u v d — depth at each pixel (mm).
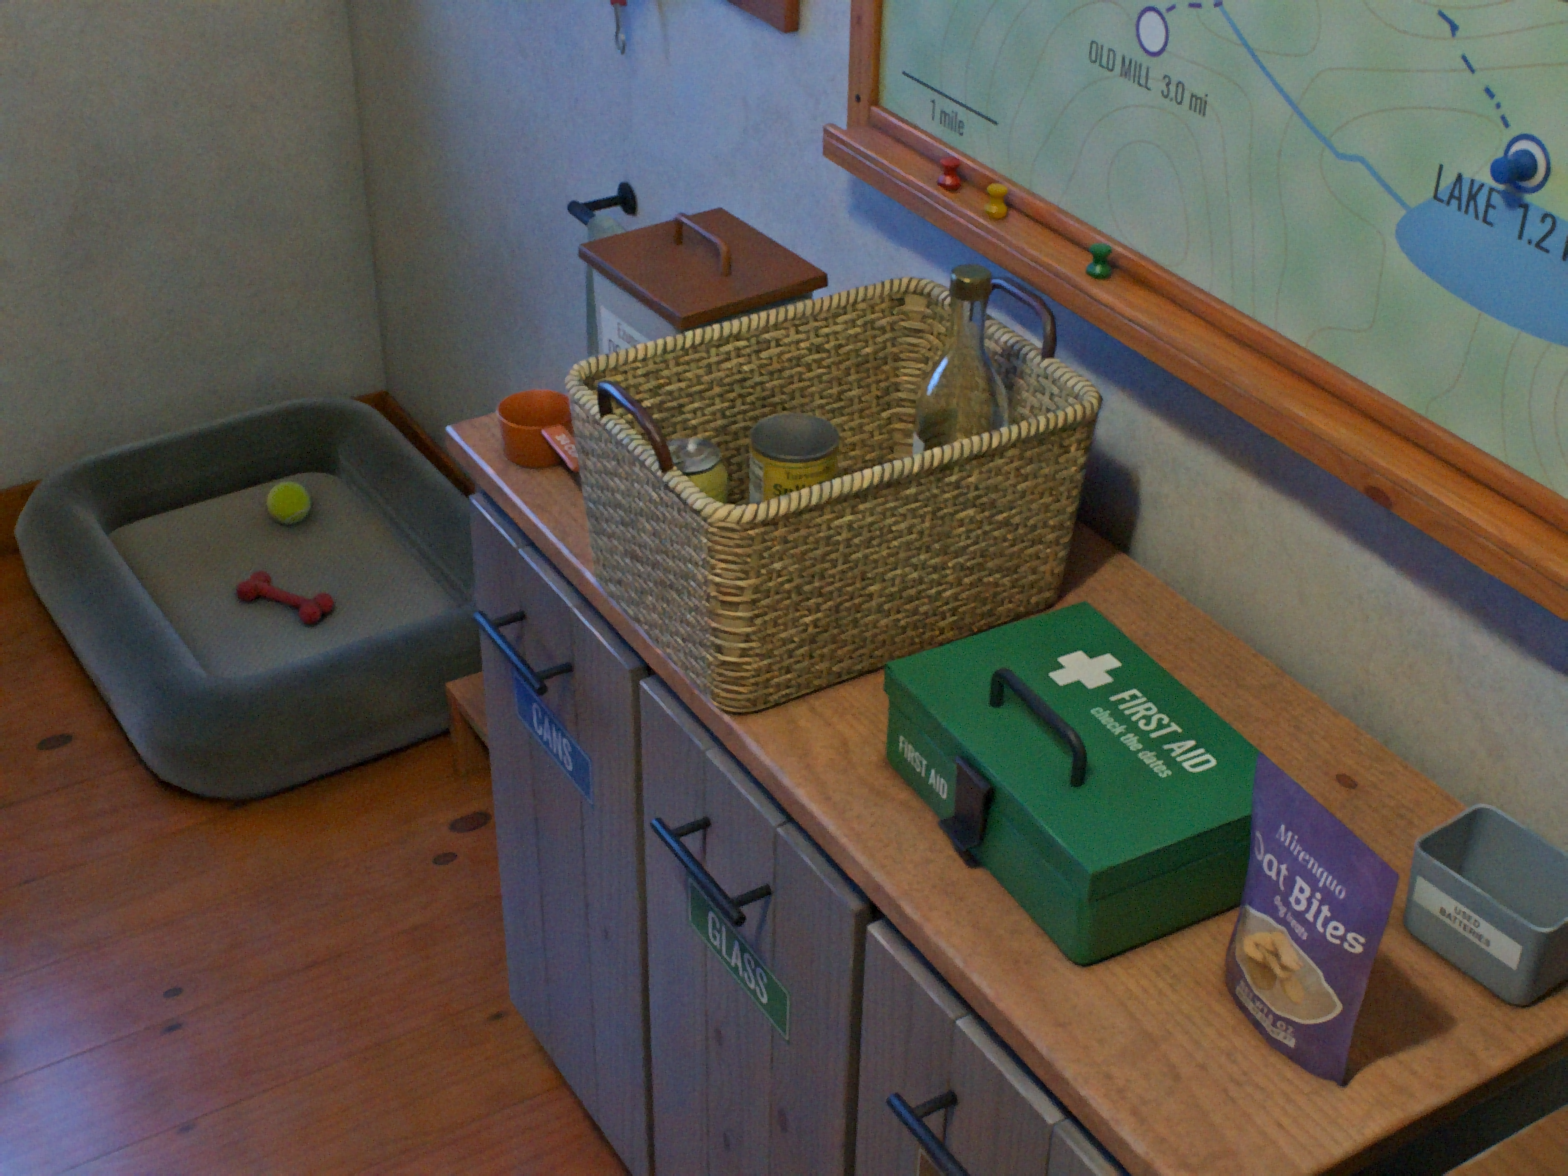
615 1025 2079
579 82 2552
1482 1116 1378
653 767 1790
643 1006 1998
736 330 1750
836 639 1628
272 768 2769
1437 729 1577
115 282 3212
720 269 1876
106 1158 2309
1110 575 1795
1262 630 1723
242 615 3031
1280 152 1528
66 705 2995
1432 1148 1361
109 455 3251
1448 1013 1367
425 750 2918
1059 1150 1362
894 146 1930
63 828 2771
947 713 1485
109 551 3056
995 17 1776
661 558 1618
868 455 1889
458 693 2778
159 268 3239
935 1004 1457
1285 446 1634
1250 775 1430
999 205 1794
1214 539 1743
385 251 3359
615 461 1633
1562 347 1355
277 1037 2464
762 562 1537
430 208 3125
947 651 1547
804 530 1542
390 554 3164
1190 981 1390
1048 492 1667
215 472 3305
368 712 2810
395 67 3083
